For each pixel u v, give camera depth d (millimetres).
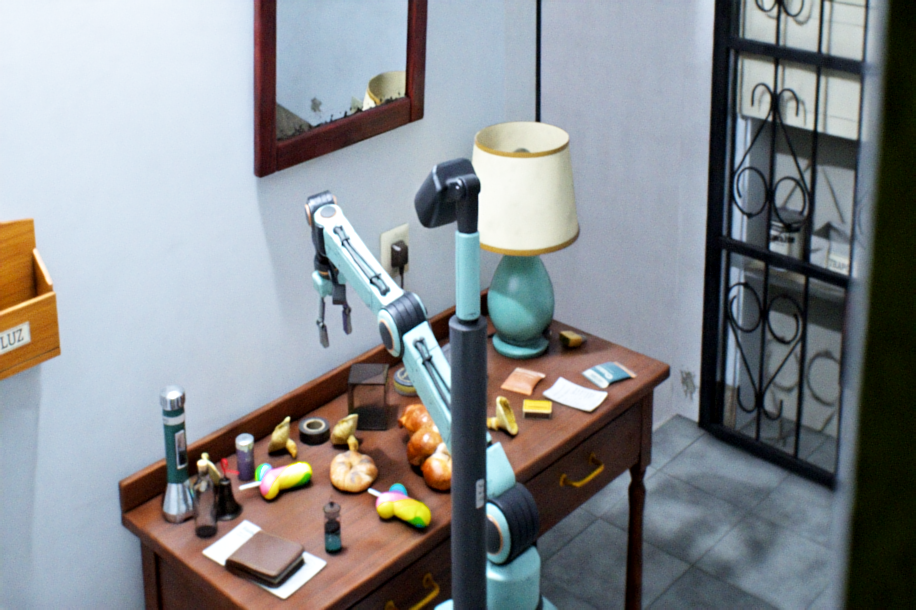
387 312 1927
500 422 2369
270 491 2194
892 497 195
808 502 3404
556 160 2531
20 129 1961
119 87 2084
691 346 3788
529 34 2860
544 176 2519
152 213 2170
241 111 2281
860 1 3192
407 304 1930
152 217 2171
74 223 2058
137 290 2170
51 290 1982
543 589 3120
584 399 2484
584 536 3313
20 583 2080
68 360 2088
